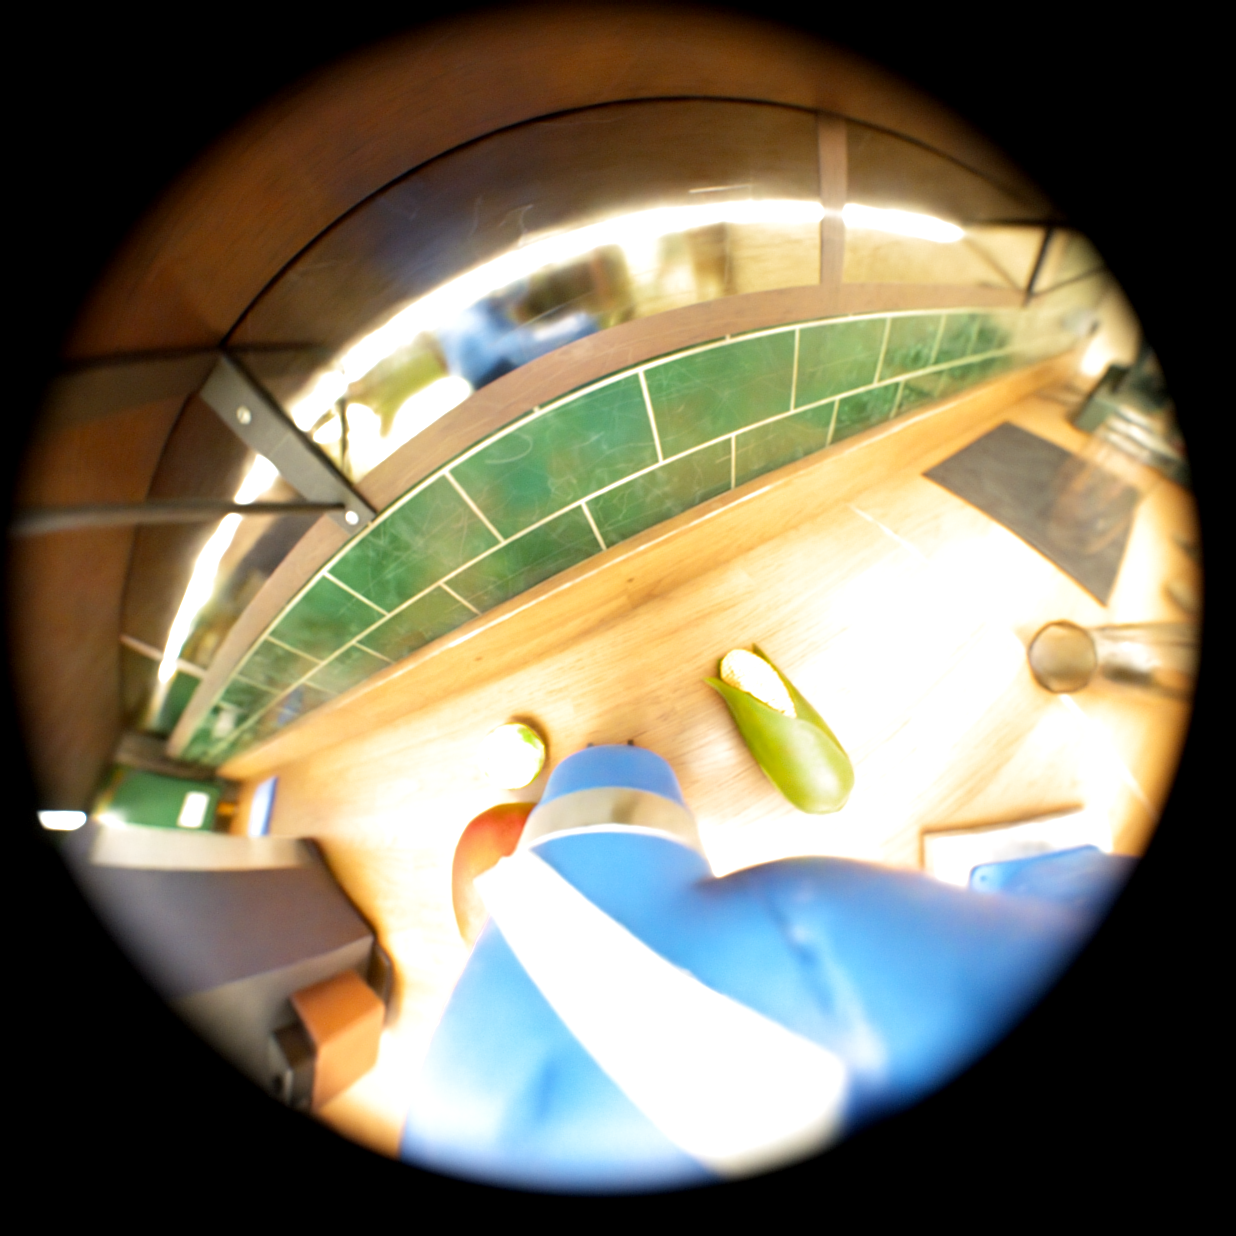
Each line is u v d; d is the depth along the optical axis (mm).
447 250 66
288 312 54
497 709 285
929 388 185
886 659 168
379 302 71
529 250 76
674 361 138
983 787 79
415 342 91
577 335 114
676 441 183
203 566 102
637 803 73
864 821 114
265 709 243
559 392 135
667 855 53
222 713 212
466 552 199
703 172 54
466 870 106
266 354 60
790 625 224
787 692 151
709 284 103
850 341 138
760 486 225
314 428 96
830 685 180
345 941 108
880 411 201
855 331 131
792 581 248
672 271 95
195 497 76
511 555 216
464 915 86
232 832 288
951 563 175
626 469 191
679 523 232
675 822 68
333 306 62
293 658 203
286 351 64
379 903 165
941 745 112
